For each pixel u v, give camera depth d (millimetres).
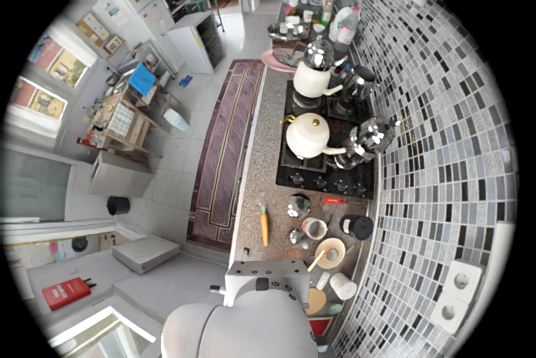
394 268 326
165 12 924
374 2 259
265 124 648
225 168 1569
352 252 546
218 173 1569
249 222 602
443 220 188
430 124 239
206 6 1749
